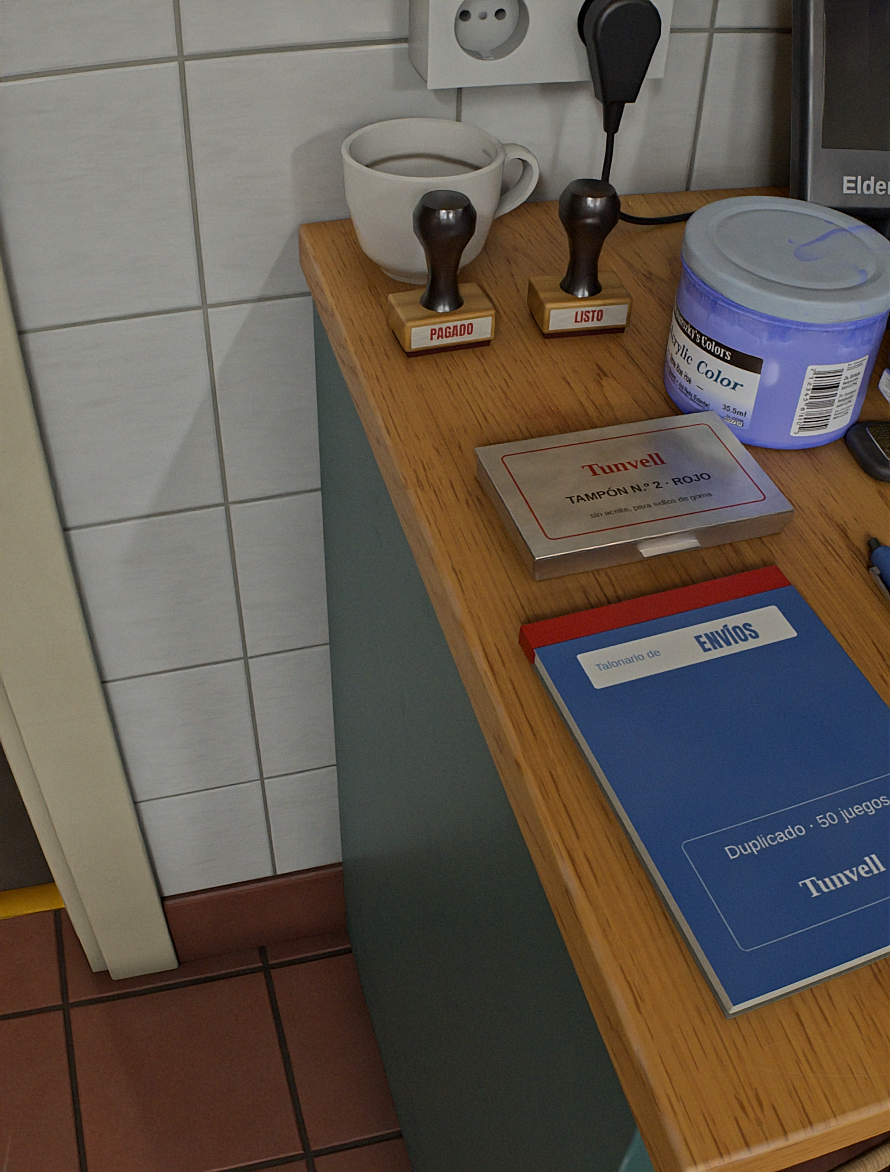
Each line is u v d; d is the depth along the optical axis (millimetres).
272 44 584
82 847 964
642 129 675
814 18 532
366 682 729
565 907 355
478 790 473
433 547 457
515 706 399
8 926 1159
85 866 982
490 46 591
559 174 681
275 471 775
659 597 428
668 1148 294
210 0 559
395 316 552
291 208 651
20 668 810
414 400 528
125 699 881
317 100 611
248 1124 1022
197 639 859
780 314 463
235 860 1058
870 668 417
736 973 318
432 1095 772
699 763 372
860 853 348
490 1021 531
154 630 841
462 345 559
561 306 557
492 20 581
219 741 941
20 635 789
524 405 528
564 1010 399
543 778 377
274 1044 1082
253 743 954
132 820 957
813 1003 320
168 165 614
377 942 924
